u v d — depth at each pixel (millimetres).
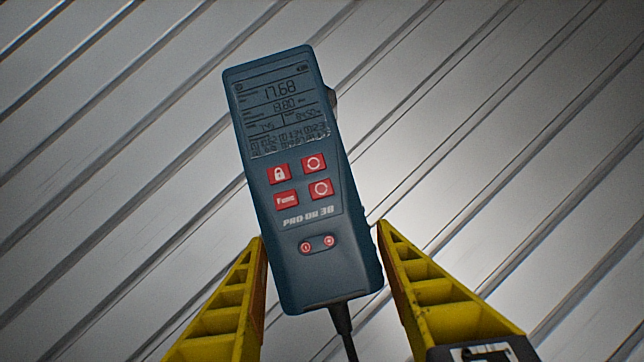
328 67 312
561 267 274
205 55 320
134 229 298
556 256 276
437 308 119
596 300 269
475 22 311
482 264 278
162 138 310
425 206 288
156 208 300
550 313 271
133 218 299
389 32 314
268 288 284
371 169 295
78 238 299
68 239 300
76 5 336
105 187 305
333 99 215
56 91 323
